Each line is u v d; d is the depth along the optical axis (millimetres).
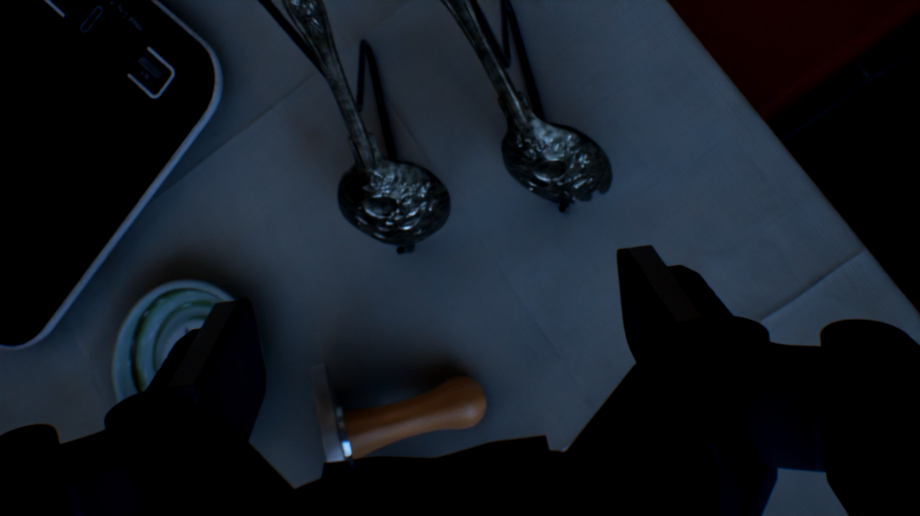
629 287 164
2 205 523
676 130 440
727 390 109
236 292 494
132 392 484
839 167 1103
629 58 452
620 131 448
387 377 463
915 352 116
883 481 120
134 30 515
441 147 473
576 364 438
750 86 710
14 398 523
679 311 140
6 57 538
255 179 500
